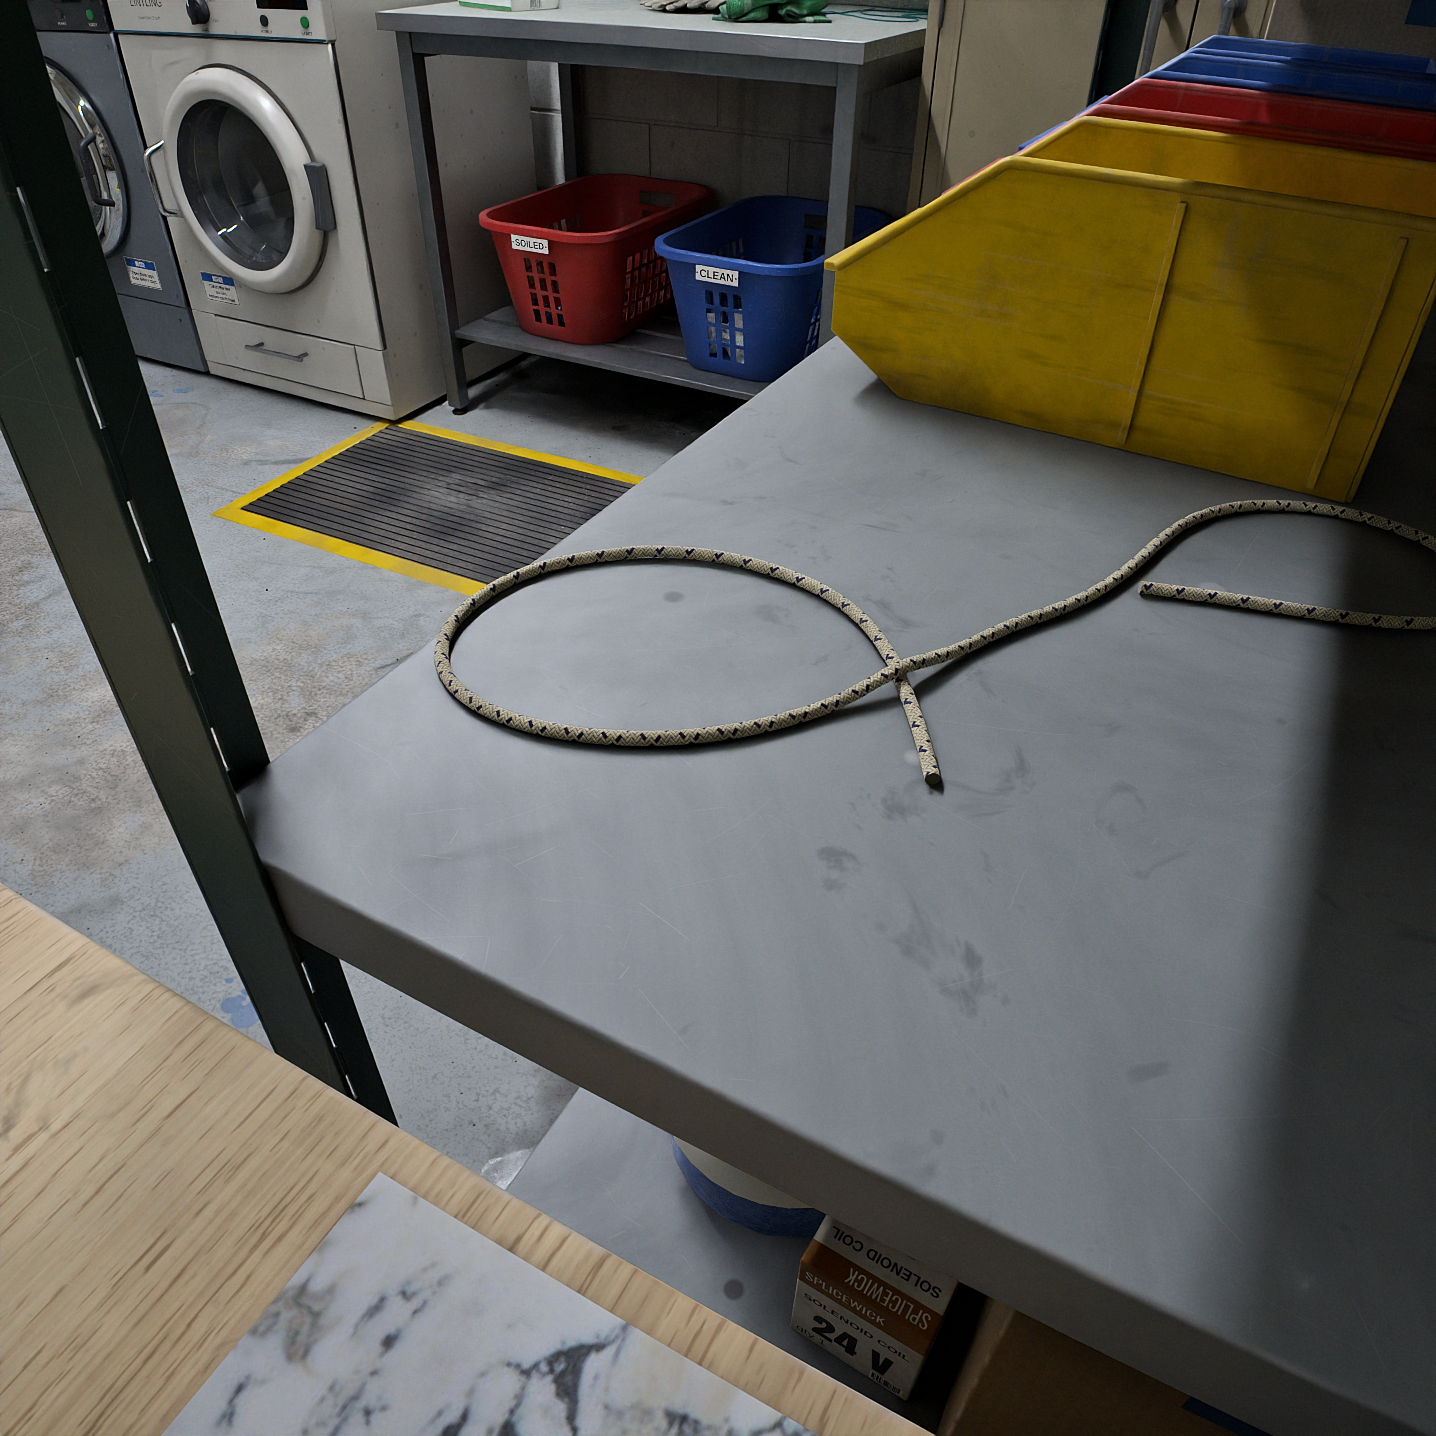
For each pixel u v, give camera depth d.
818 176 2.556
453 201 2.554
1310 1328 0.207
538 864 0.305
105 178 2.570
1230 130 0.582
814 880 0.302
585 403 2.765
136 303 2.858
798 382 0.591
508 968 0.276
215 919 0.341
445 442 2.563
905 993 0.272
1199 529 0.465
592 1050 0.267
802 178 2.578
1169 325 0.484
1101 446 0.531
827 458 0.515
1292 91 0.701
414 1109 1.196
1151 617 0.409
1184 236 0.460
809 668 0.381
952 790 0.331
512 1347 0.203
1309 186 0.535
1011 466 0.511
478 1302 0.209
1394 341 0.441
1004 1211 0.227
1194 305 0.474
